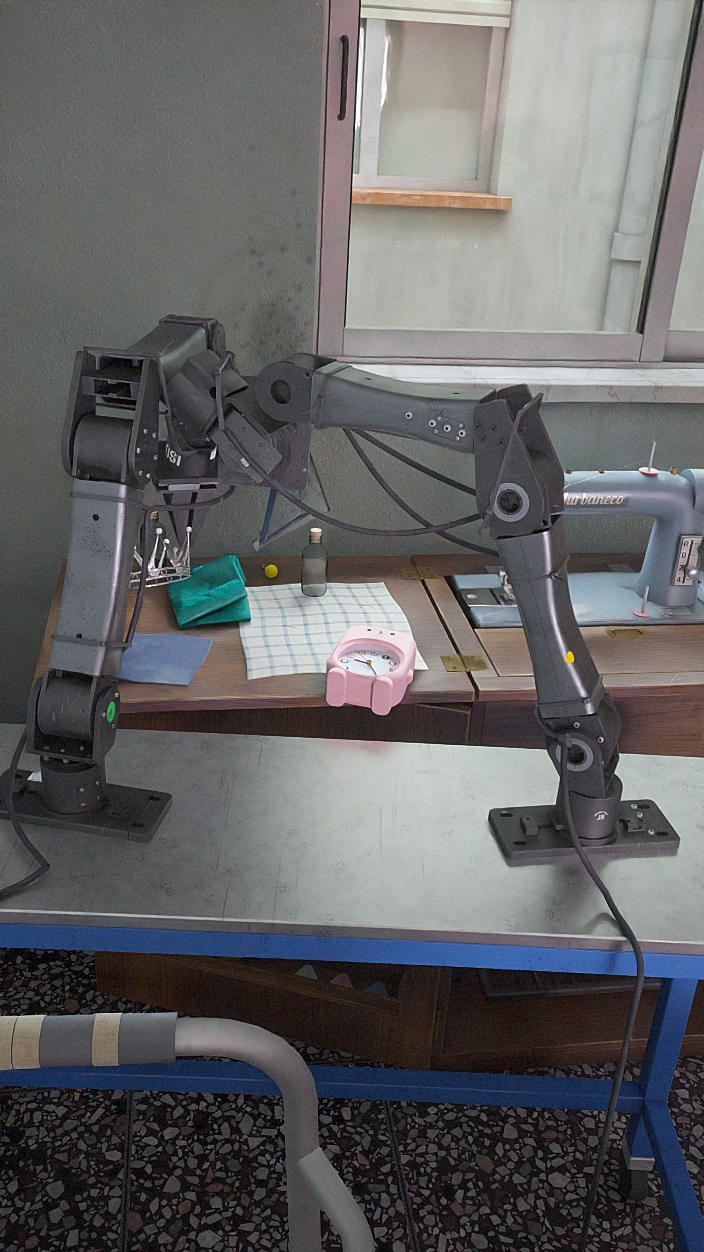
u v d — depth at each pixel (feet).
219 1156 5.257
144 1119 5.420
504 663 4.706
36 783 3.733
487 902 3.349
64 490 5.532
